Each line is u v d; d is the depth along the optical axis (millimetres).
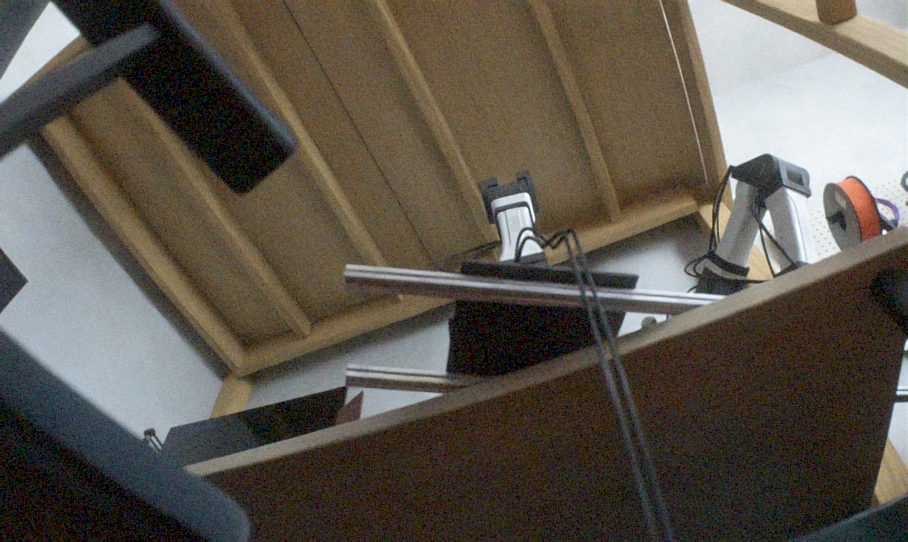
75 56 1473
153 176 1808
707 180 1811
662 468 723
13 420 228
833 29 751
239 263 2018
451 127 1728
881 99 1866
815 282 543
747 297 572
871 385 643
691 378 621
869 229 1109
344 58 1599
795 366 615
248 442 1367
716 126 1565
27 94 232
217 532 287
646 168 1801
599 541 838
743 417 666
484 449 689
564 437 677
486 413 649
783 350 599
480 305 622
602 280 603
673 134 1729
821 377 629
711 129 1571
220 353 2089
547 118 1708
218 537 286
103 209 1721
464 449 689
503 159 1789
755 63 2348
